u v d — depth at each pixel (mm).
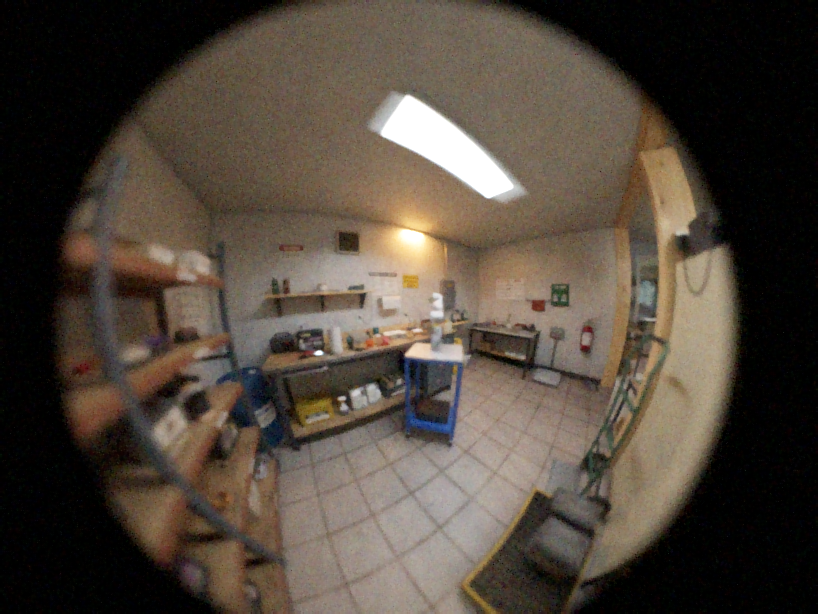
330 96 364
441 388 2204
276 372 998
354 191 1241
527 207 1309
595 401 1172
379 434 1407
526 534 366
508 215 1571
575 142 390
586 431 875
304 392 1676
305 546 400
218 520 179
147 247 201
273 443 1097
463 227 2090
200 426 364
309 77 244
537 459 839
